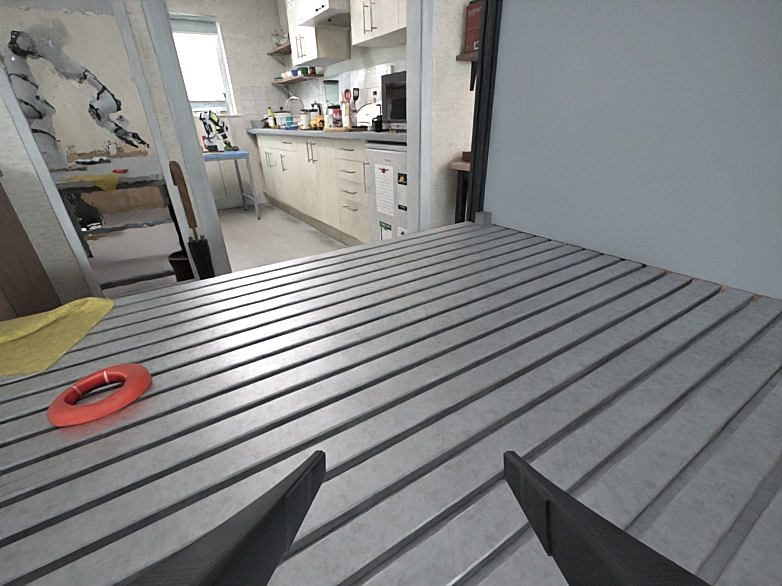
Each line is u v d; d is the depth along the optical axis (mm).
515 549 241
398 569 222
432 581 215
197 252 1108
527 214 811
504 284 583
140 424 344
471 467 284
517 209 829
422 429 336
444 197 2010
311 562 227
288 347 444
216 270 1501
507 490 266
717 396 345
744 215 515
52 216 1179
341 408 346
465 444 313
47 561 232
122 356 435
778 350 406
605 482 269
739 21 468
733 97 492
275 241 3422
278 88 4588
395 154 2132
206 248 1121
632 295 536
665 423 317
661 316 480
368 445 306
